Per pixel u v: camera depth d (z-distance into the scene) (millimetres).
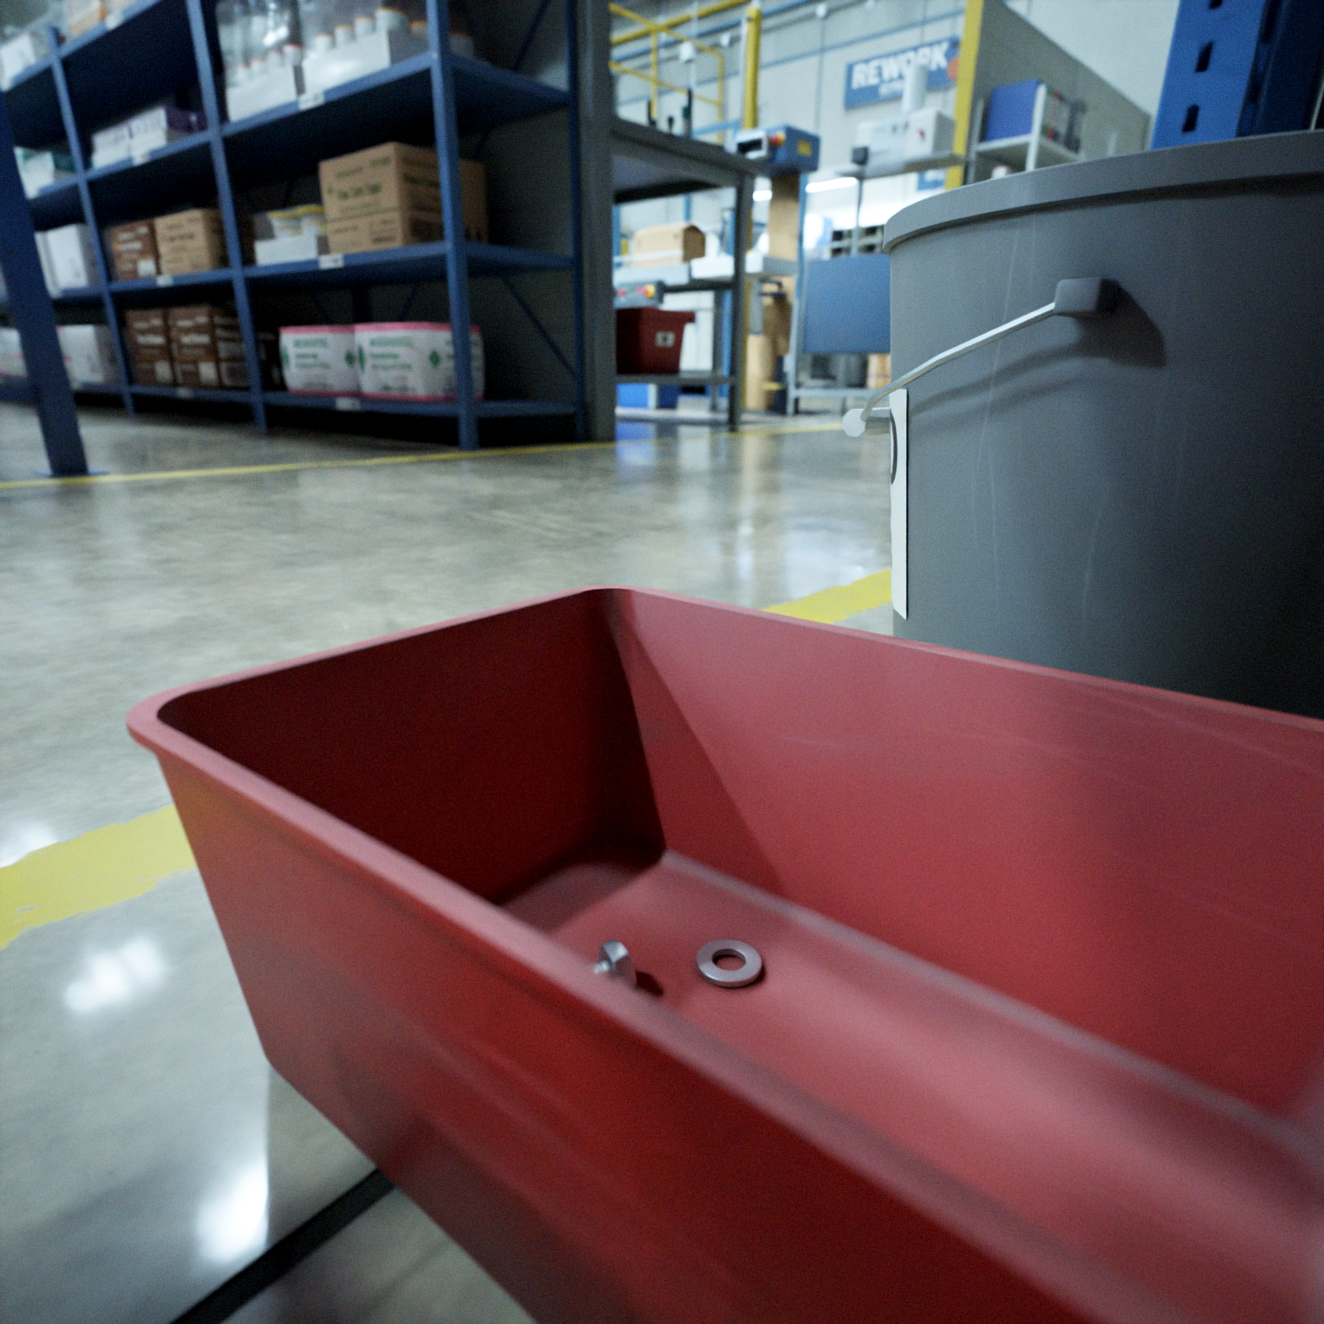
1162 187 308
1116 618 370
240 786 196
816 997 303
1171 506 345
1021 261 348
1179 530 347
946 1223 97
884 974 315
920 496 431
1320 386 317
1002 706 284
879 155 4161
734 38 10586
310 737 283
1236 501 337
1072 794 274
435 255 2294
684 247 4860
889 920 322
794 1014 295
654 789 386
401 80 2236
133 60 3431
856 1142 107
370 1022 202
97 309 5004
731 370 3255
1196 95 900
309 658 283
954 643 429
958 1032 288
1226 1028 258
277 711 274
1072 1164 242
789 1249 125
